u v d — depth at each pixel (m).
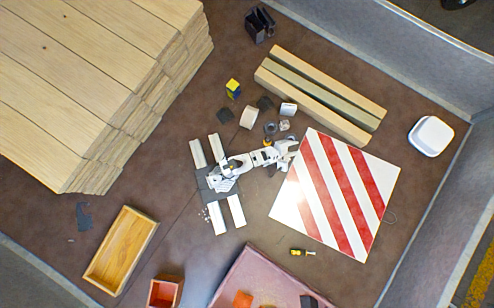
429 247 1.037
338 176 1.217
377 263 1.153
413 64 1.207
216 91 1.297
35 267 1.150
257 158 0.996
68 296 1.109
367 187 1.208
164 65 0.995
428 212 1.186
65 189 0.900
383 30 1.145
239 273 1.137
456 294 1.740
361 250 1.159
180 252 1.164
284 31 1.353
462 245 0.897
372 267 1.150
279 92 1.246
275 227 1.181
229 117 1.242
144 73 0.931
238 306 1.087
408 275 1.052
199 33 1.085
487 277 1.760
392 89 1.295
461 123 1.263
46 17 0.972
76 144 0.886
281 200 1.198
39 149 0.884
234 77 1.310
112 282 1.133
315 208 1.192
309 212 1.189
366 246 1.162
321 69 1.315
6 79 0.929
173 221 1.187
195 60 1.174
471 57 1.018
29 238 1.177
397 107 1.278
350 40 1.308
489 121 1.165
